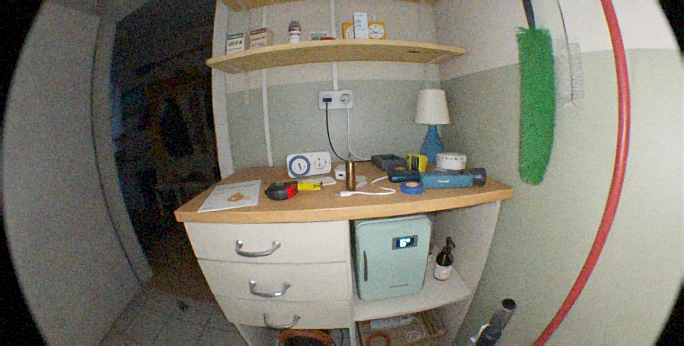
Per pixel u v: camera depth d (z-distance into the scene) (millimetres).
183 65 2090
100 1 414
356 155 869
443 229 833
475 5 463
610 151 172
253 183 597
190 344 669
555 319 213
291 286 490
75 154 508
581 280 183
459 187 490
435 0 665
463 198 442
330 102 784
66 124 412
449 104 769
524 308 354
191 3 1373
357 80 797
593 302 159
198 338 726
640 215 101
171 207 2320
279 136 827
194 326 798
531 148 327
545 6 230
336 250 470
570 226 266
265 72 747
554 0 198
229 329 848
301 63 739
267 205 445
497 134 512
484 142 578
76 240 448
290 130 825
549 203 332
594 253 169
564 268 263
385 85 809
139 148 2275
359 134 850
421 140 874
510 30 366
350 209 426
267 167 817
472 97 610
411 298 608
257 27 706
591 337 125
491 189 460
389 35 758
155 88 1882
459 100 692
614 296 114
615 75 130
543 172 352
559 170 304
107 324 456
